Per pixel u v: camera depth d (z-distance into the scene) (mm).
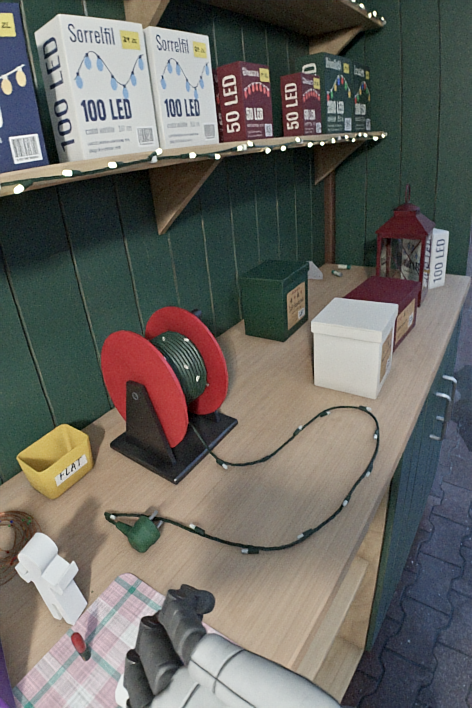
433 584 1265
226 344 1010
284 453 629
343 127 1053
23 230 604
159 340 628
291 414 717
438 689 974
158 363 553
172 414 581
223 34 879
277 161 1156
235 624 402
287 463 608
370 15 987
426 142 1203
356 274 1382
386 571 879
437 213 1265
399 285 920
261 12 912
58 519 560
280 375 842
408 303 887
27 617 427
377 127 1278
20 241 603
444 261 1158
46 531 542
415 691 985
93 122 470
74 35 425
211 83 617
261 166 1096
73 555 502
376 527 824
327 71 940
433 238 1114
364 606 947
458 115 1113
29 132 392
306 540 484
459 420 1992
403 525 955
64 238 664
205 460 637
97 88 464
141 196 778
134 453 655
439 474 1697
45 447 646
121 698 259
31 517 559
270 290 944
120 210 745
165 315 664
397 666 1059
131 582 457
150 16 636
